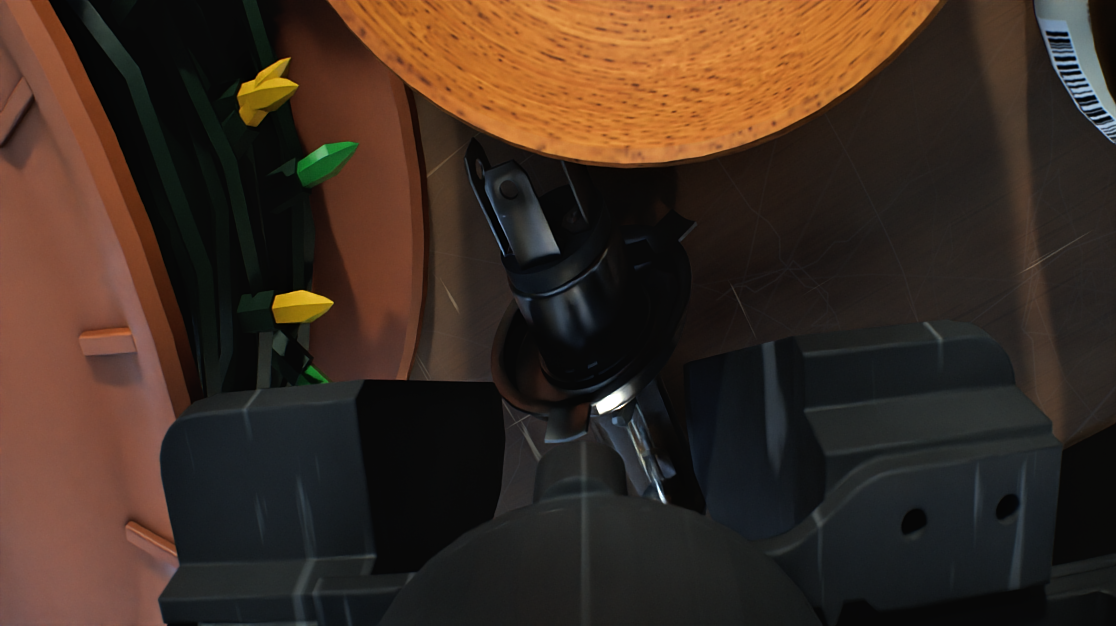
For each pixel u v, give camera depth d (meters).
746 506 0.144
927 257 0.178
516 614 0.073
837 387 0.110
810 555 0.100
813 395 0.110
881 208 0.177
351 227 0.205
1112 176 0.161
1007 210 0.170
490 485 0.172
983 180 0.169
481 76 0.139
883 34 0.116
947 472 0.098
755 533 0.140
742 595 0.079
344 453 0.112
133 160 0.157
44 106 0.111
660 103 0.137
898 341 0.110
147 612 0.149
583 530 0.083
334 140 0.197
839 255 0.183
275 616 0.109
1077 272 0.171
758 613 0.078
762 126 0.123
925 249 0.178
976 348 0.109
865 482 0.098
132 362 0.126
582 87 0.141
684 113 0.133
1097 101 0.141
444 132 0.196
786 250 0.186
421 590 0.085
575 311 0.165
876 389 0.110
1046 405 0.183
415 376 0.223
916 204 0.175
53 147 0.115
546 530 0.084
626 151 0.130
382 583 0.102
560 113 0.137
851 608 0.108
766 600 0.081
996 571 0.101
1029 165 0.166
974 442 0.101
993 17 0.157
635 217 0.192
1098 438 0.323
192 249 0.152
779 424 0.124
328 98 0.194
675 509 0.088
